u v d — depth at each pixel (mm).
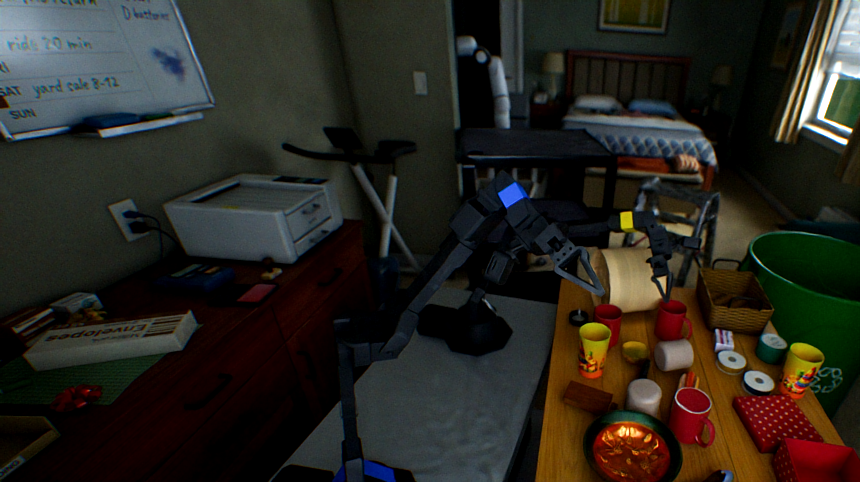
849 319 1529
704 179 4304
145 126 1297
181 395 1048
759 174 5126
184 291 1299
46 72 1129
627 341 1269
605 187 1931
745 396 1063
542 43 5622
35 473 795
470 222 610
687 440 956
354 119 2565
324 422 1041
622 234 3798
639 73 5646
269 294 1291
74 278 1220
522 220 622
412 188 2798
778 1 4960
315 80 2176
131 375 1000
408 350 1283
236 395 1216
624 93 5787
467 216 611
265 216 1368
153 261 1425
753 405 1037
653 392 982
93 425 884
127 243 1345
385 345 630
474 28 6876
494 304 1518
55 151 1163
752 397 1060
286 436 1458
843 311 1518
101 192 1269
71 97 1181
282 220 1392
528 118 5063
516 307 1510
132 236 1352
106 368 1016
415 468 950
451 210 2867
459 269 3086
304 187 1608
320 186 1605
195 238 1422
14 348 1060
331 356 1696
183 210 1371
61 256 1189
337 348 626
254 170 1818
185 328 1105
